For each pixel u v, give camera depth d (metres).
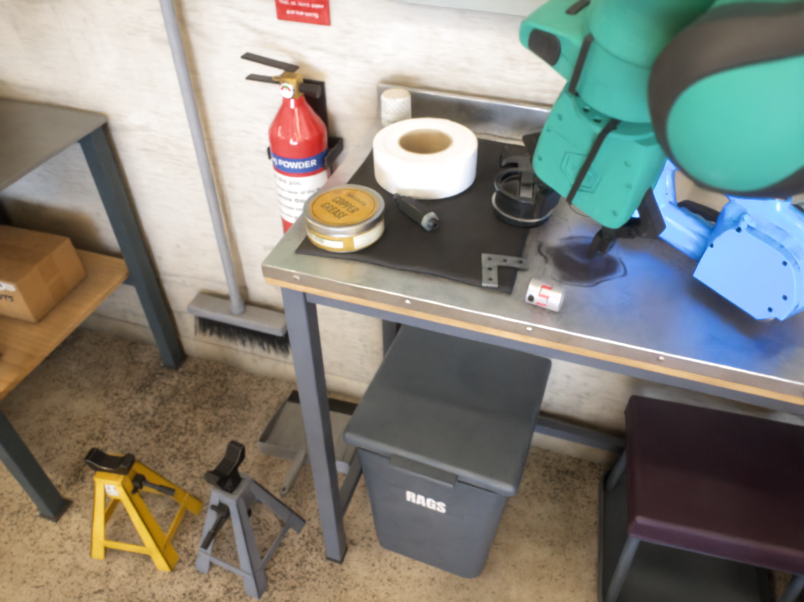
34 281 1.382
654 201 0.511
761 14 0.261
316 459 1.107
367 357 1.593
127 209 1.447
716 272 0.728
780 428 1.151
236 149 1.282
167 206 1.454
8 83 1.354
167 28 1.086
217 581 1.338
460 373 1.191
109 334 1.883
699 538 1.002
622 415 1.448
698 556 1.310
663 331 0.711
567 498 1.500
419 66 1.048
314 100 1.147
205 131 1.276
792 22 0.250
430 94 1.046
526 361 1.217
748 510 1.026
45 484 1.380
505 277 0.773
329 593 1.323
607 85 0.412
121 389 1.727
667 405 1.187
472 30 0.984
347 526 1.437
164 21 1.080
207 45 1.145
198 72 1.189
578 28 0.426
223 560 1.372
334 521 1.247
